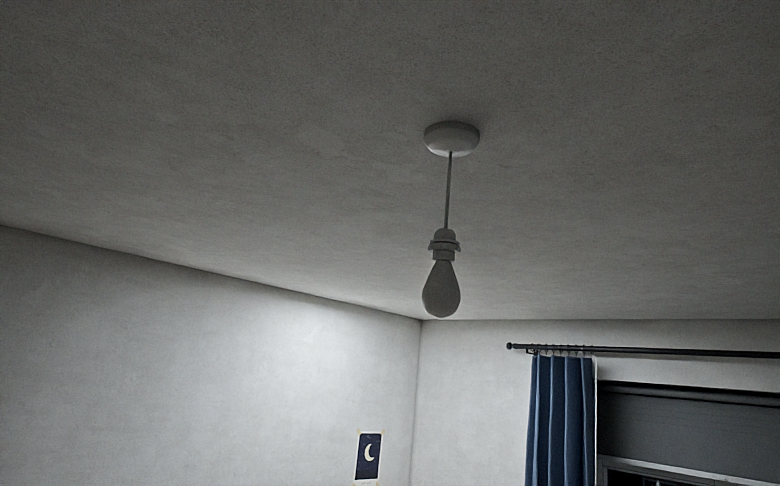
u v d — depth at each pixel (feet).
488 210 4.021
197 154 3.478
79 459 6.494
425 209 4.142
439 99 2.515
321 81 2.458
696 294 6.266
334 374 9.597
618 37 1.963
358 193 3.926
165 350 7.398
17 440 6.058
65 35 2.291
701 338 7.887
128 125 3.136
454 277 2.611
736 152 2.745
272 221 4.906
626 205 3.641
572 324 9.268
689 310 7.342
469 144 2.759
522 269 5.860
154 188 4.272
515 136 2.808
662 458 8.221
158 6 2.041
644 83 2.230
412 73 2.323
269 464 8.429
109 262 6.974
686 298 6.553
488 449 9.772
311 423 9.112
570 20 1.899
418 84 2.405
